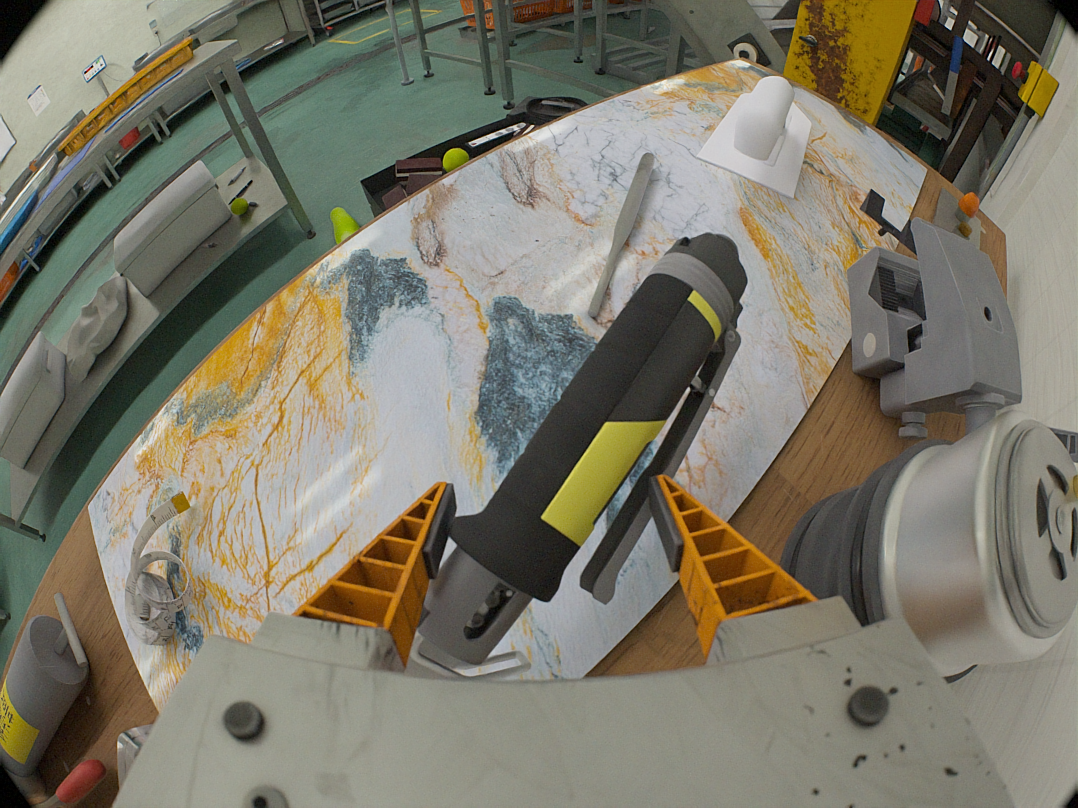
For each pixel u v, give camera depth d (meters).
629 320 0.121
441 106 1.824
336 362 0.221
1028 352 0.229
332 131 1.824
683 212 0.261
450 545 0.180
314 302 0.241
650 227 0.254
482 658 0.105
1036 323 0.226
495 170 0.286
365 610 0.084
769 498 0.185
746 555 0.091
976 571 0.064
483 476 0.192
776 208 0.265
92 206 2.199
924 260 0.141
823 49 0.565
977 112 0.421
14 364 1.422
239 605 0.166
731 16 0.781
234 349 0.230
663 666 0.157
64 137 1.447
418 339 0.224
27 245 1.885
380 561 0.091
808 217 0.262
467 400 0.208
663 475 0.126
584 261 0.243
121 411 1.159
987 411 0.116
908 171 0.309
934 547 0.082
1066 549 0.051
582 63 2.027
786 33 0.841
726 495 0.184
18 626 0.705
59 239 2.112
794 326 0.221
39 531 0.928
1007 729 0.071
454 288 0.238
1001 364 0.111
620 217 0.246
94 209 2.141
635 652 0.160
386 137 1.719
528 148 0.297
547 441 0.112
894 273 0.183
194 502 0.189
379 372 0.217
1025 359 0.231
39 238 1.854
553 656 0.159
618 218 0.247
